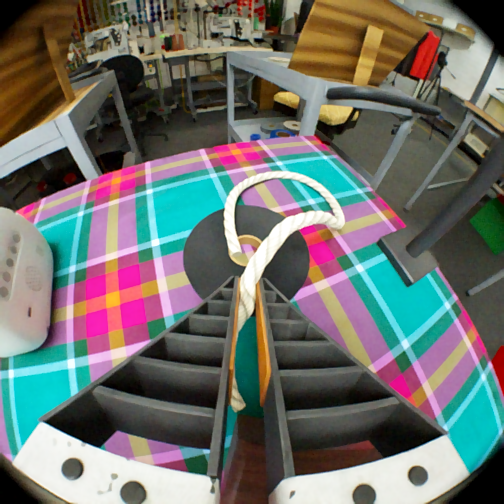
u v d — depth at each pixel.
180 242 0.193
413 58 1.402
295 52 0.332
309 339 0.072
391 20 0.228
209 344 0.061
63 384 0.113
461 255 1.103
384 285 0.172
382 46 0.309
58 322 0.141
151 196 0.228
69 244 0.187
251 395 0.123
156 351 0.057
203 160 0.271
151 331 0.145
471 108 0.575
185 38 1.688
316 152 0.297
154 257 0.182
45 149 0.225
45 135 0.209
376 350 0.139
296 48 0.321
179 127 1.905
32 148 0.211
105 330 0.142
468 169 2.037
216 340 0.061
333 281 0.174
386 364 0.132
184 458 0.096
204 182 0.243
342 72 0.403
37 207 0.222
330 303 0.162
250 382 0.128
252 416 0.114
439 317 0.151
